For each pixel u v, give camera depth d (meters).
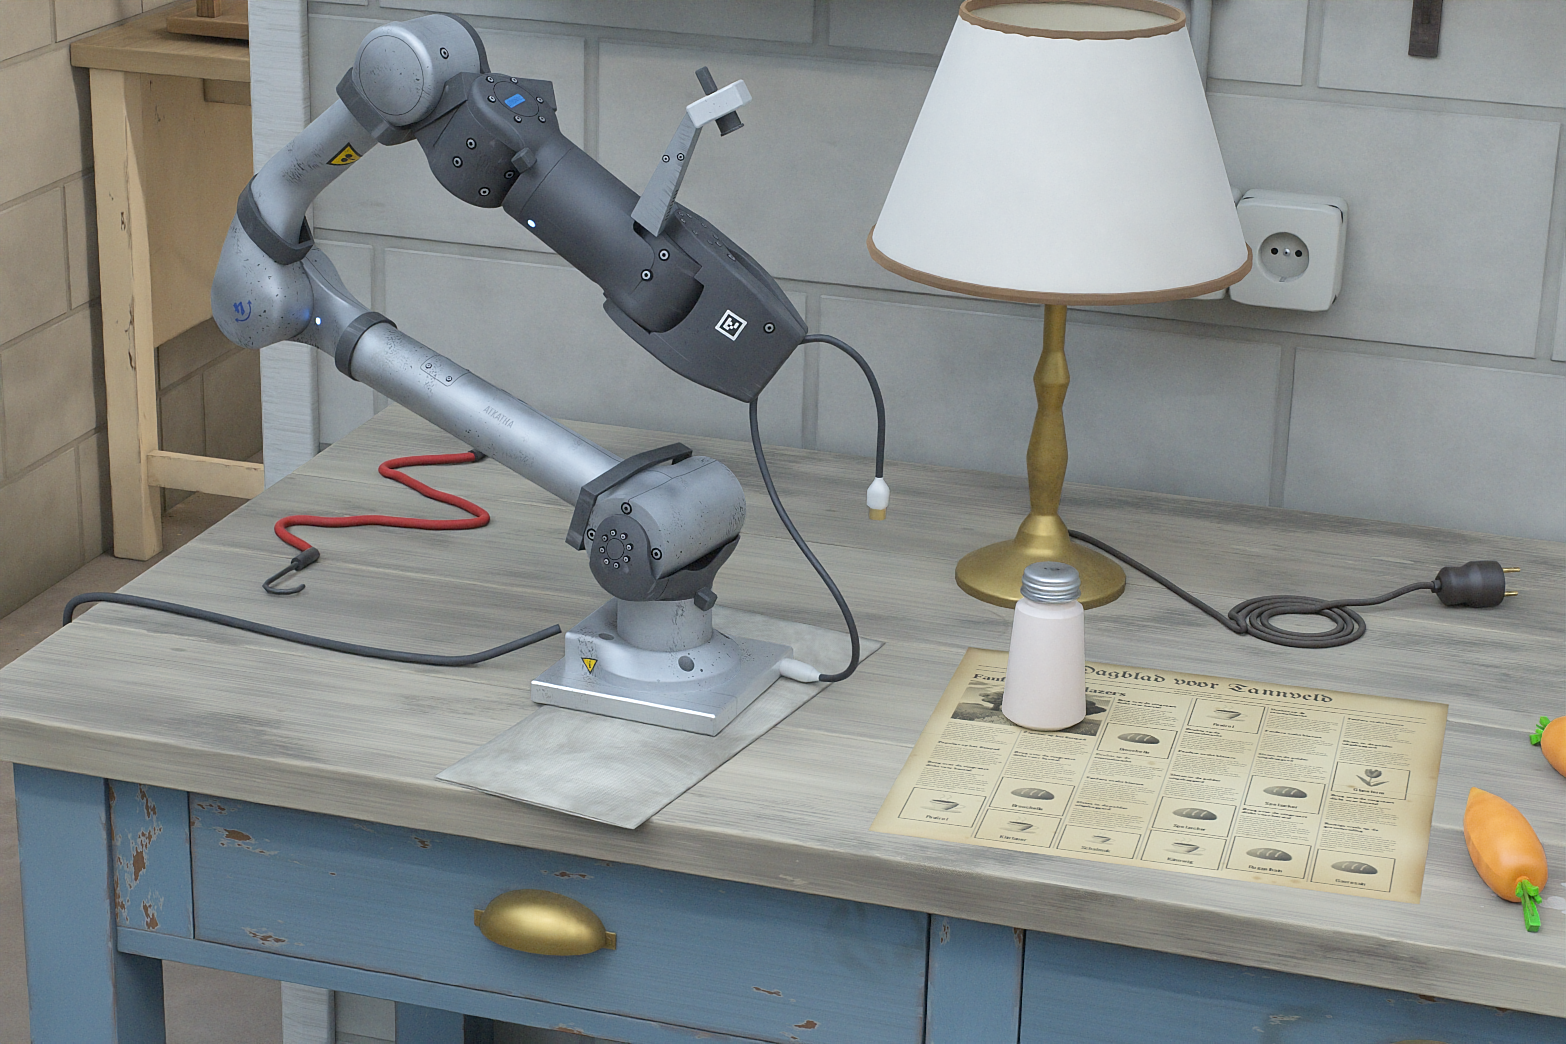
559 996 2.057
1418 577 2.393
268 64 2.682
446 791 1.991
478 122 2.055
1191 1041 1.925
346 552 2.387
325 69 2.682
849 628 2.094
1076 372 2.563
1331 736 2.099
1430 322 2.460
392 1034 2.986
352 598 2.296
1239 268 2.218
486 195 2.085
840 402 2.636
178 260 4.842
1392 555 2.438
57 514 4.653
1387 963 1.830
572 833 1.973
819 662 2.195
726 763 2.034
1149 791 2.008
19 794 2.133
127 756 2.059
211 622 2.244
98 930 2.150
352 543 2.406
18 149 4.418
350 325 2.182
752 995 2.011
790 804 1.977
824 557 2.402
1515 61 2.376
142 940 2.148
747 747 2.059
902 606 2.308
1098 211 2.146
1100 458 2.581
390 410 2.723
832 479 2.577
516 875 2.037
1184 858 1.916
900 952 1.968
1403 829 1.964
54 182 4.527
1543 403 2.454
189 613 2.249
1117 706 2.139
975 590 2.326
